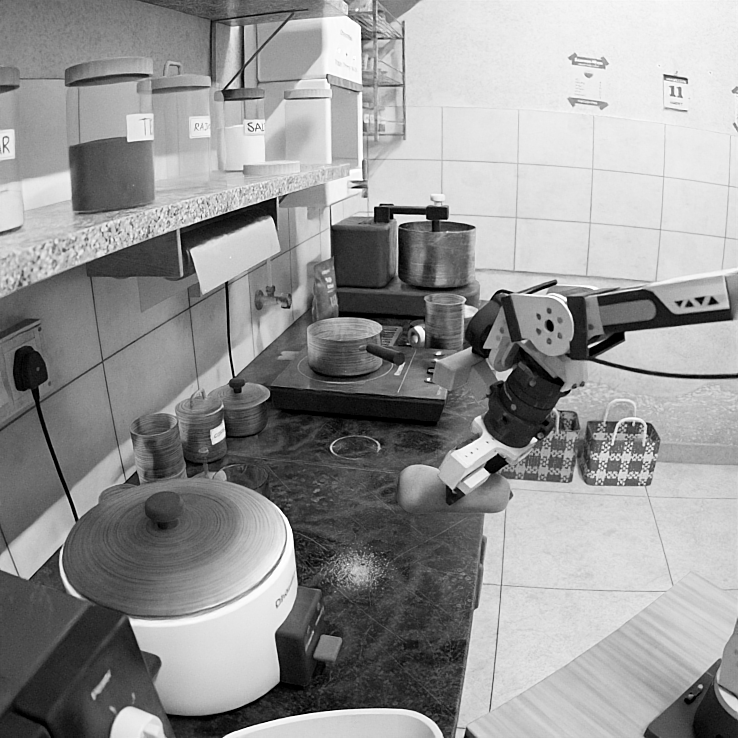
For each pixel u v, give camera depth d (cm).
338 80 134.6
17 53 62.5
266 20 117.0
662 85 205.4
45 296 75.9
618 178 222.9
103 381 91.3
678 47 197.5
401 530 87.4
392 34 221.7
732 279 38.6
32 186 70.2
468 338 63.6
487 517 228.9
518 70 217.1
